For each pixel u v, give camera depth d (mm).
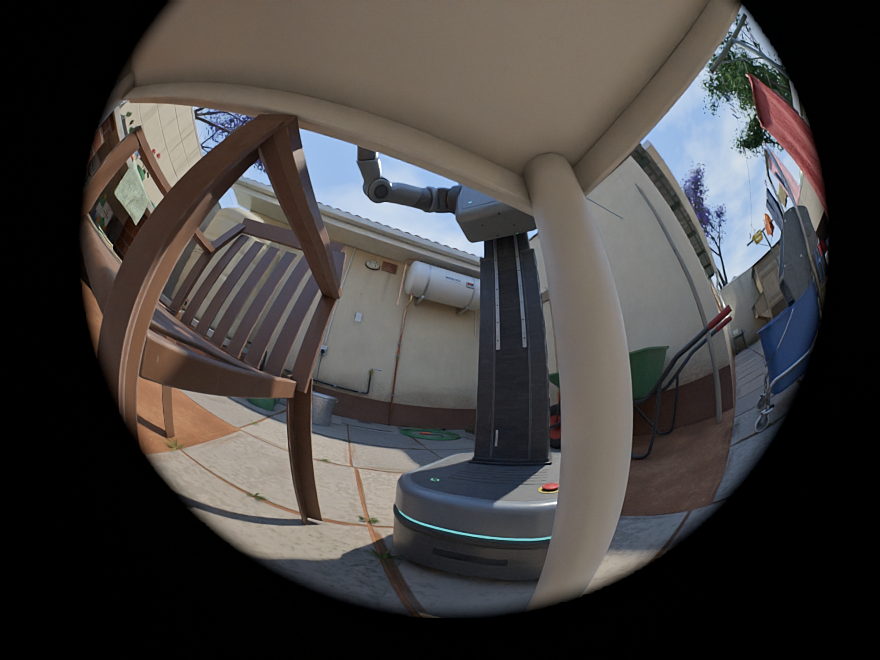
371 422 2033
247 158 151
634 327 1337
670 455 357
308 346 403
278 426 815
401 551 136
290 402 311
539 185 220
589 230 172
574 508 61
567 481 81
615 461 71
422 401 2439
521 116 206
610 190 1958
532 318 661
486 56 161
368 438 1288
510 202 301
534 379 546
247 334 369
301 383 340
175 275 1154
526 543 115
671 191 1966
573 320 141
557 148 230
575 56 145
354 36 142
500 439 469
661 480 223
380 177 723
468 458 486
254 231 580
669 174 1700
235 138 117
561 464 96
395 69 173
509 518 167
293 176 200
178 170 957
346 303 2743
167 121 576
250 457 324
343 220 2846
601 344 121
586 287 146
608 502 52
